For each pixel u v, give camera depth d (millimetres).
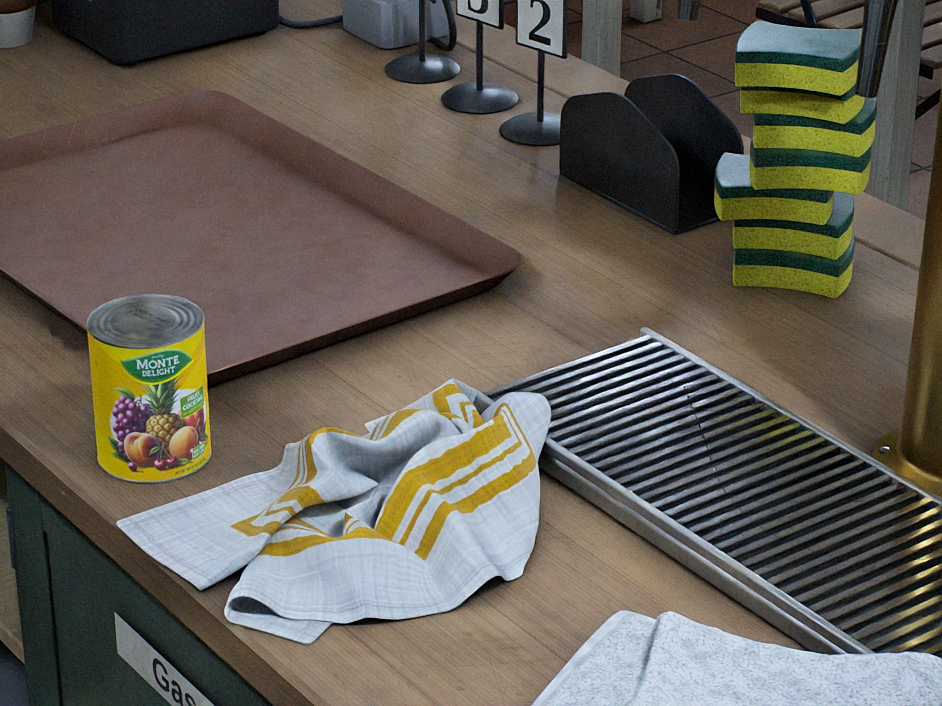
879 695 1335
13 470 1748
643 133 1944
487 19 2158
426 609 1474
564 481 1602
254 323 1804
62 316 1796
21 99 2205
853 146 1809
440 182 2042
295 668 1422
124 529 1555
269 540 1513
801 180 1826
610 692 1361
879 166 3498
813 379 1736
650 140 1939
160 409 1583
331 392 1718
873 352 1772
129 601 1639
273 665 1430
